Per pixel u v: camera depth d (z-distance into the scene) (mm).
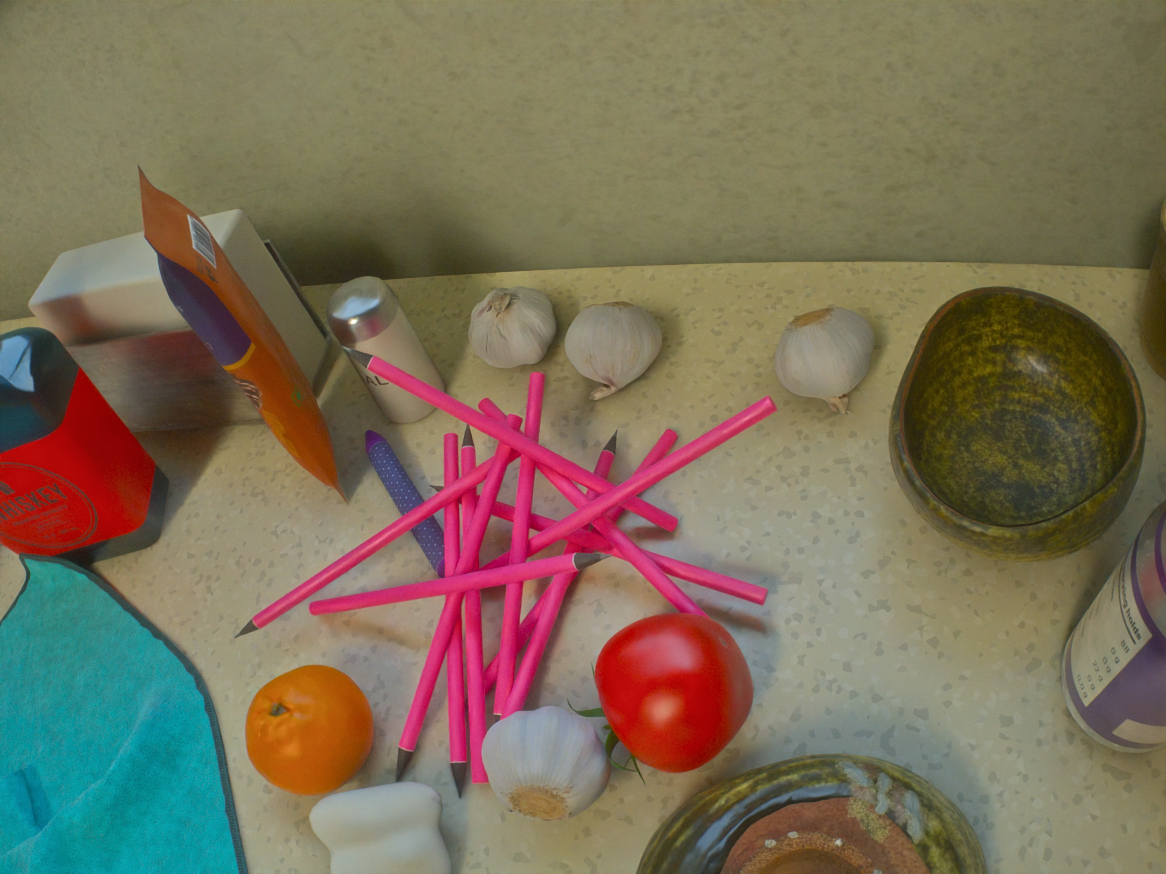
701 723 281
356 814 305
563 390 457
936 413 363
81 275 439
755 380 429
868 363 382
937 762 294
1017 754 286
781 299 459
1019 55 353
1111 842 253
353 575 417
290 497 459
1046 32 338
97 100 487
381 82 452
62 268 453
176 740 372
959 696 307
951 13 347
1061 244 443
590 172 483
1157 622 204
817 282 460
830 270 463
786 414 412
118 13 425
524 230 532
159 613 432
